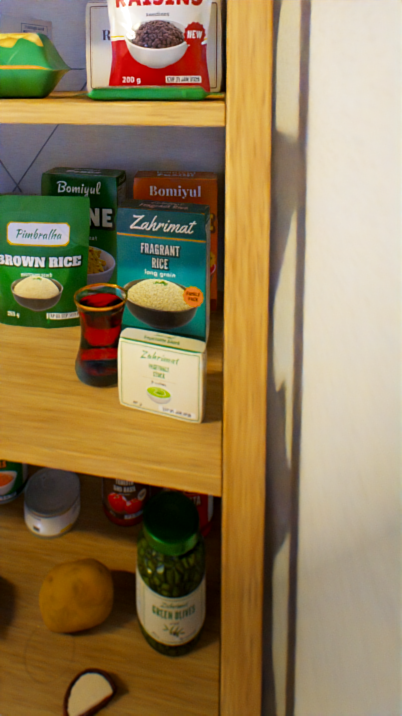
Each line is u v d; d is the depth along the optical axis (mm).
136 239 571
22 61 440
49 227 613
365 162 217
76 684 497
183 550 527
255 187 358
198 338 558
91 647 540
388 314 185
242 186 360
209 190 641
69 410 463
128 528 682
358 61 229
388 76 187
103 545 657
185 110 366
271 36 348
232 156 360
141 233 568
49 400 477
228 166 361
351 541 234
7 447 423
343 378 252
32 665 524
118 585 605
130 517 679
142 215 566
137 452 410
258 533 379
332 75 284
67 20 755
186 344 451
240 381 372
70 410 462
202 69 550
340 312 260
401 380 171
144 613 540
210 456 405
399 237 174
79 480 763
